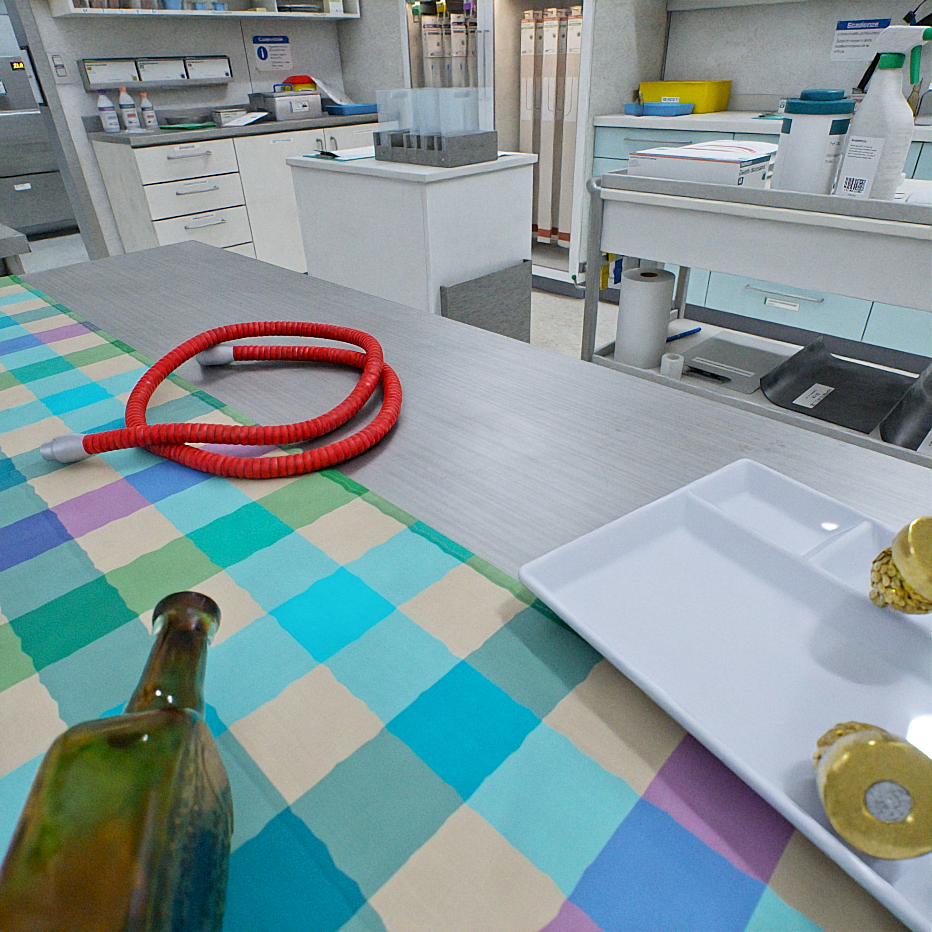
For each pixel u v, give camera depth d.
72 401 0.550
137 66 3.188
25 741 0.269
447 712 0.276
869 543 0.336
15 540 0.387
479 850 0.227
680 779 0.246
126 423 0.489
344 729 0.270
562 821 0.235
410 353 0.620
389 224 1.816
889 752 0.199
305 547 0.373
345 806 0.242
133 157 2.932
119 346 0.658
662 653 0.287
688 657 0.285
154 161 2.981
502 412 0.510
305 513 0.402
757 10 2.940
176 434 0.443
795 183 1.125
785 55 2.935
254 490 0.425
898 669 0.278
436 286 1.809
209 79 3.445
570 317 3.310
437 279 1.802
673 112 2.916
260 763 0.258
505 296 1.994
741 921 0.205
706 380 1.467
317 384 0.566
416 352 0.621
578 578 0.327
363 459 0.456
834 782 0.203
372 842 0.230
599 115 3.088
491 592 0.337
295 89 3.733
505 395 0.536
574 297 3.581
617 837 0.229
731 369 1.513
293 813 0.240
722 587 0.324
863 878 0.192
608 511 0.395
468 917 0.209
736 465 0.391
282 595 0.340
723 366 1.529
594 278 1.438
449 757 0.258
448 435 0.482
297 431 0.466
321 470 0.444
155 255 0.985
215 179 3.208
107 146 3.090
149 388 0.532
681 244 1.277
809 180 1.114
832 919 0.204
